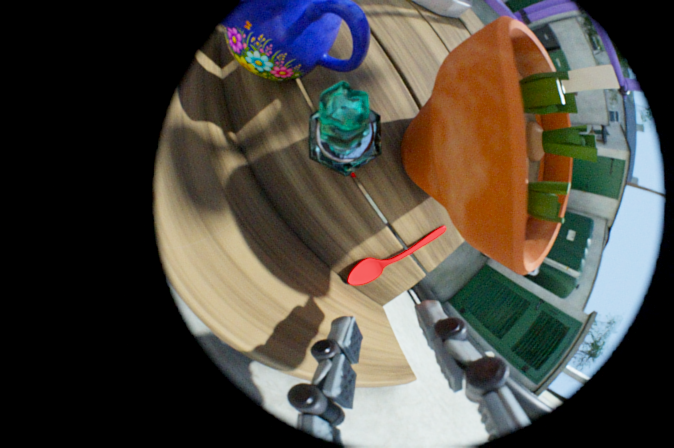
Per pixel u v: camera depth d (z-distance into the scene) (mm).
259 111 83
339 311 101
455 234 222
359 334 54
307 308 72
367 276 165
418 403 53
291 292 69
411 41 129
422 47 137
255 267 52
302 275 94
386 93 138
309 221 131
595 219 1465
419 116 93
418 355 170
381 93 136
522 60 55
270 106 88
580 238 1183
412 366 128
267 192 106
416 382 94
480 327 1151
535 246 77
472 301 1635
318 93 109
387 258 179
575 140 51
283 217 118
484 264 1870
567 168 84
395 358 96
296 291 75
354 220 152
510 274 1500
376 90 133
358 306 136
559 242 1442
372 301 177
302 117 108
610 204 1049
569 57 914
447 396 80
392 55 127
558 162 92
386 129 148
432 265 216
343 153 80
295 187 119
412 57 137
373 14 95
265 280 54
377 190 157
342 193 142
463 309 1465
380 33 111
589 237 1071
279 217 111
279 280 66
